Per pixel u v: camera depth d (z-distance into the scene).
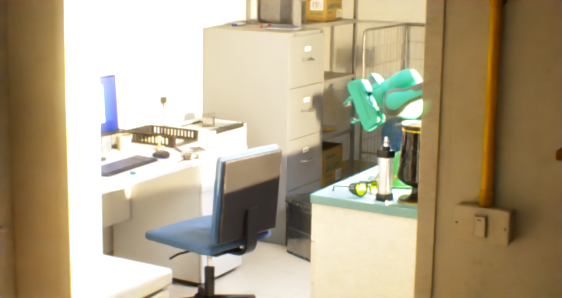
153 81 6.062
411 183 3.802
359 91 3.933
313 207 3.971
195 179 5.474
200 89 6.504
